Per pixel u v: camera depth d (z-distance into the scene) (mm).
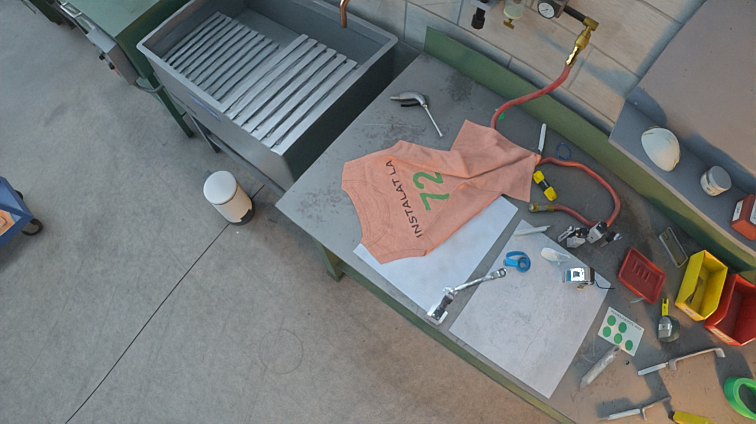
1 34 2647
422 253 1024
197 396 1624
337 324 1793
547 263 1015
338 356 1734
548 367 904
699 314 909
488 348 928
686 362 890
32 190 2039
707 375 874
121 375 1631
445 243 1038
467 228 1055
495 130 1152
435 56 1289
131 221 1970
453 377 1699
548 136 1179
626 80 903
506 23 975
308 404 1640
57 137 2207
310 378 1689
